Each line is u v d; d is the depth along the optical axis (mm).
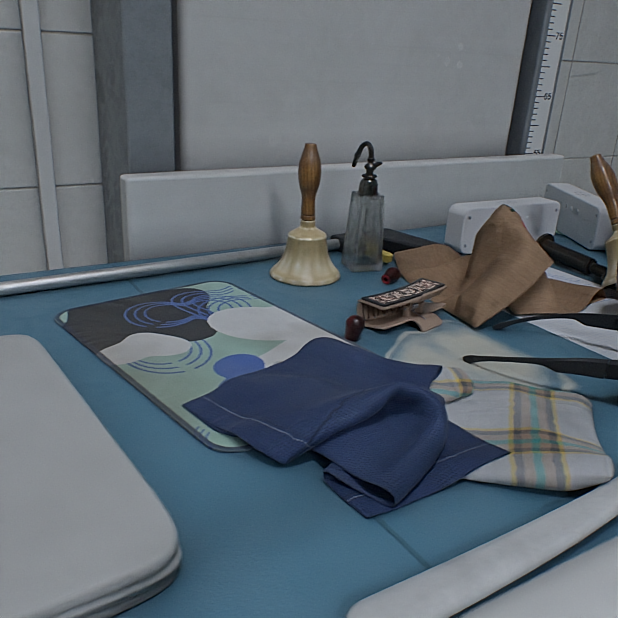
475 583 311
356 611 297
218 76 839
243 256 793
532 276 656
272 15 846
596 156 766
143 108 791
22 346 512
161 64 783
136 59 766
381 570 338
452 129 1071
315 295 713
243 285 732
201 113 846
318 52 898
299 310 670
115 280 727
